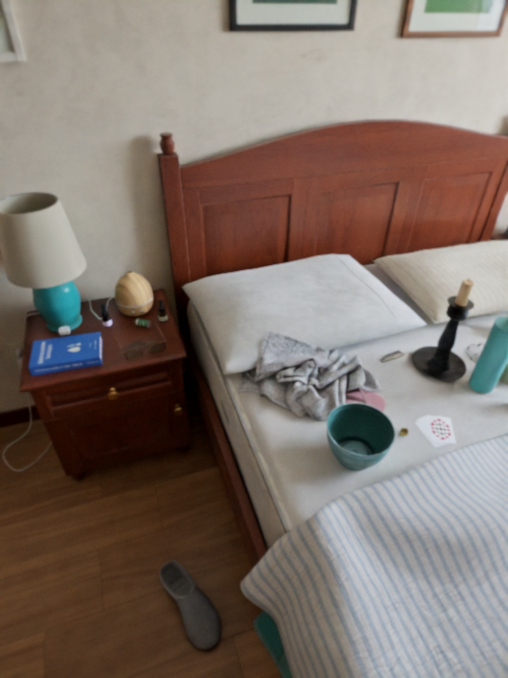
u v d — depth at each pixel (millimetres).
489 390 1273
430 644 768
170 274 1686
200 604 1271
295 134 1469
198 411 1931
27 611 1307
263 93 1408
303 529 876
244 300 1412
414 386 1305
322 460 1095
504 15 1500
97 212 1458
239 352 1269
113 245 1543
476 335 1503
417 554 864
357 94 1511
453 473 1006
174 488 1634
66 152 1323
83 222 1462
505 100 1717
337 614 774
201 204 1502
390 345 1453
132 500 1593
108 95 1272
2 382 1724
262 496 1085
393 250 1912
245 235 1629
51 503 1578
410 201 1785
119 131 1337
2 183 1316
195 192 1469
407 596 823
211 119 1403
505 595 832
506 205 2054
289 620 834
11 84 1184
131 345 1416
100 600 1334
